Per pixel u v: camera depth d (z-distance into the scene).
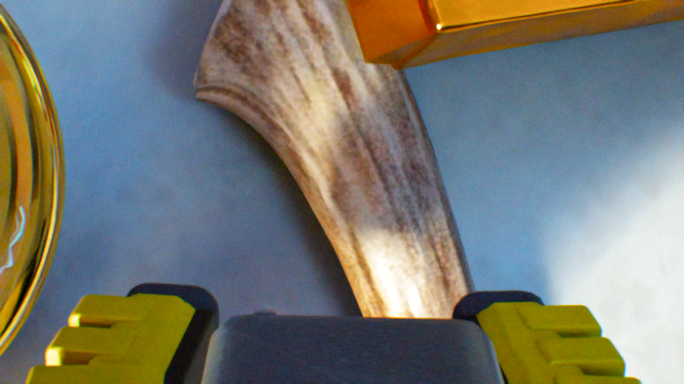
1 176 0.198
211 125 0.277
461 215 0.291
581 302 0.297
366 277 0.264
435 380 0.098
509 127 0.297
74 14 0.272
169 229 0.272
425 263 0.262
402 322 0.108
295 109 0.258
